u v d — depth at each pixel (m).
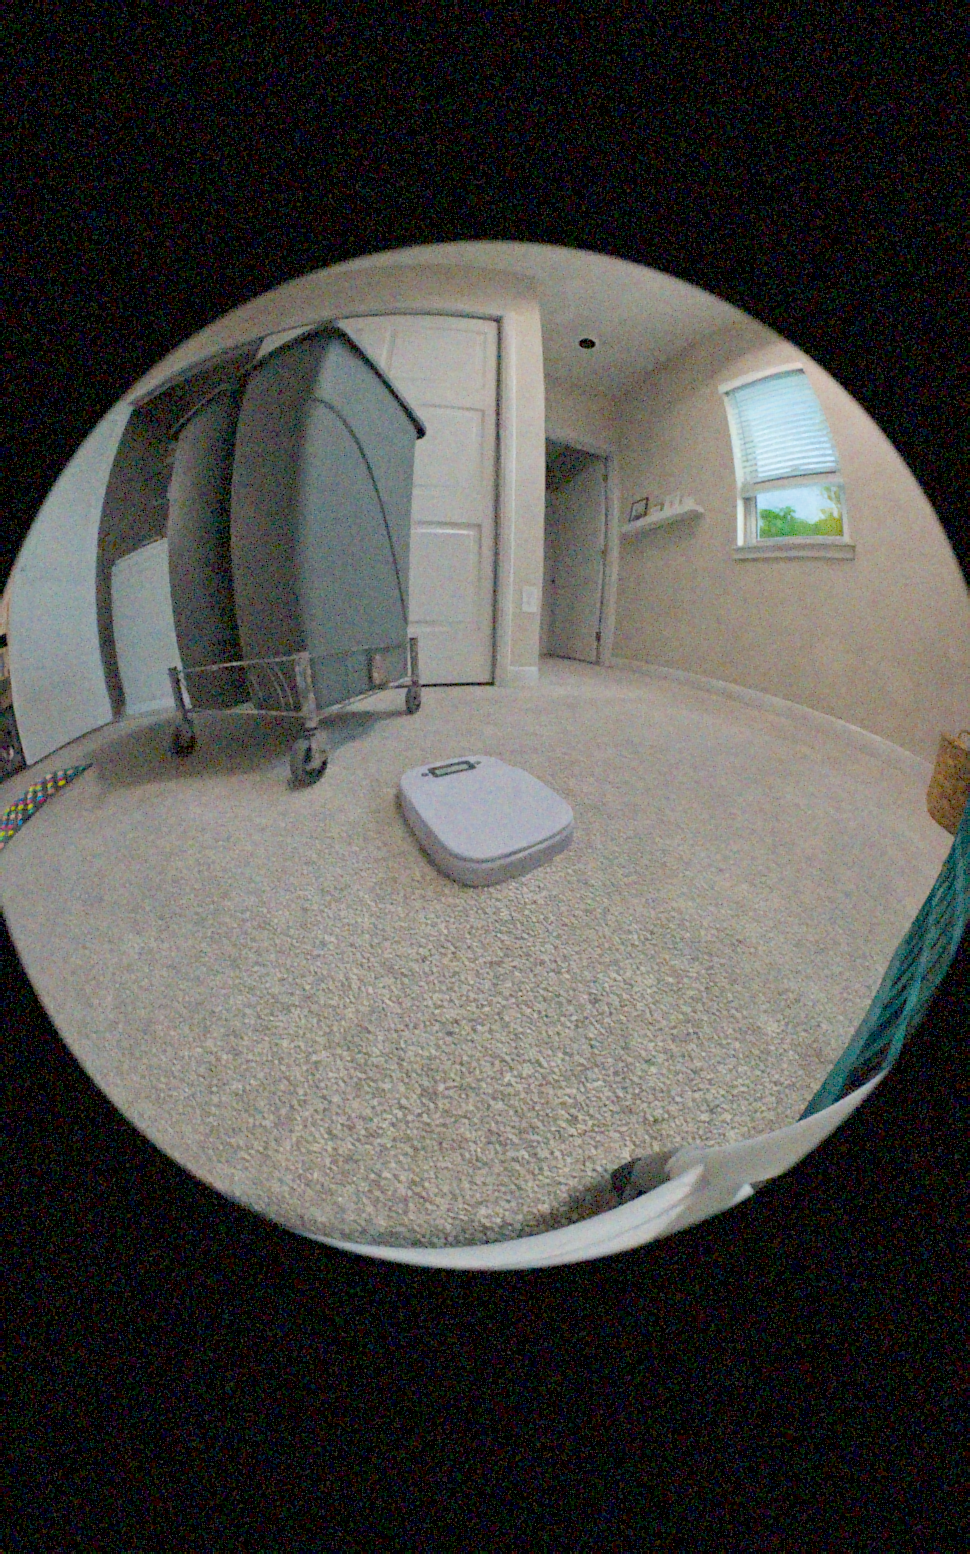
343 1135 0.082
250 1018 0.137
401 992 0.184
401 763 0.561
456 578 1.143
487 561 1.138
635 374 1.154
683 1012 0.155
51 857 0.158
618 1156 0.072
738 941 0.201
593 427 1.664
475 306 0.473
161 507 1.000
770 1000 0.139
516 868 0.296
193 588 0.408
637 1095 0.108
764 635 1.159
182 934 0.179
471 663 1.302
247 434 0.263
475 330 0.593
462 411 0.831
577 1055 0.141
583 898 0.274
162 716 0.957
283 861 0.299
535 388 0.791
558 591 3.170
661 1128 0.082
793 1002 0.127
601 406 1.569
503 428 0.866
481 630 1.253
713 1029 0.136
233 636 0.500
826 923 0.182
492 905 0.268
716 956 0.193
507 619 1.216
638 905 0.260
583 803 0.440
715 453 1.026
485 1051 0.147
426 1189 0.058
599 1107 0.105
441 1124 0.100
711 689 1.562
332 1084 0.112
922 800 0.328
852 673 0.725
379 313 0.431
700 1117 0.079
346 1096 0.107
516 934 0.238
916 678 0.409
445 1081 0.126
